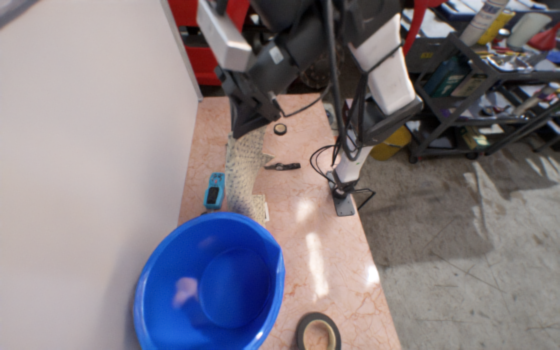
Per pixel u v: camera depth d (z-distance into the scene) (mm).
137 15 533
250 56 227
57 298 285
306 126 945
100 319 352
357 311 565
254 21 3237
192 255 495
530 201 1666
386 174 1751
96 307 346
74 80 336
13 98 251
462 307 1243
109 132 405
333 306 569
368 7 205
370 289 596
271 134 909
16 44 259
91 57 374
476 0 1878
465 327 1189
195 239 462
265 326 328
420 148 1615
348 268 624
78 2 355
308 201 740
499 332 1183
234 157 382
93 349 335
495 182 1753
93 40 382
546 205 1652
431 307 1236
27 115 265
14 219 243
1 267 228
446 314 1220
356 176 601
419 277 1323
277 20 207
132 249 447
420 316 1209
